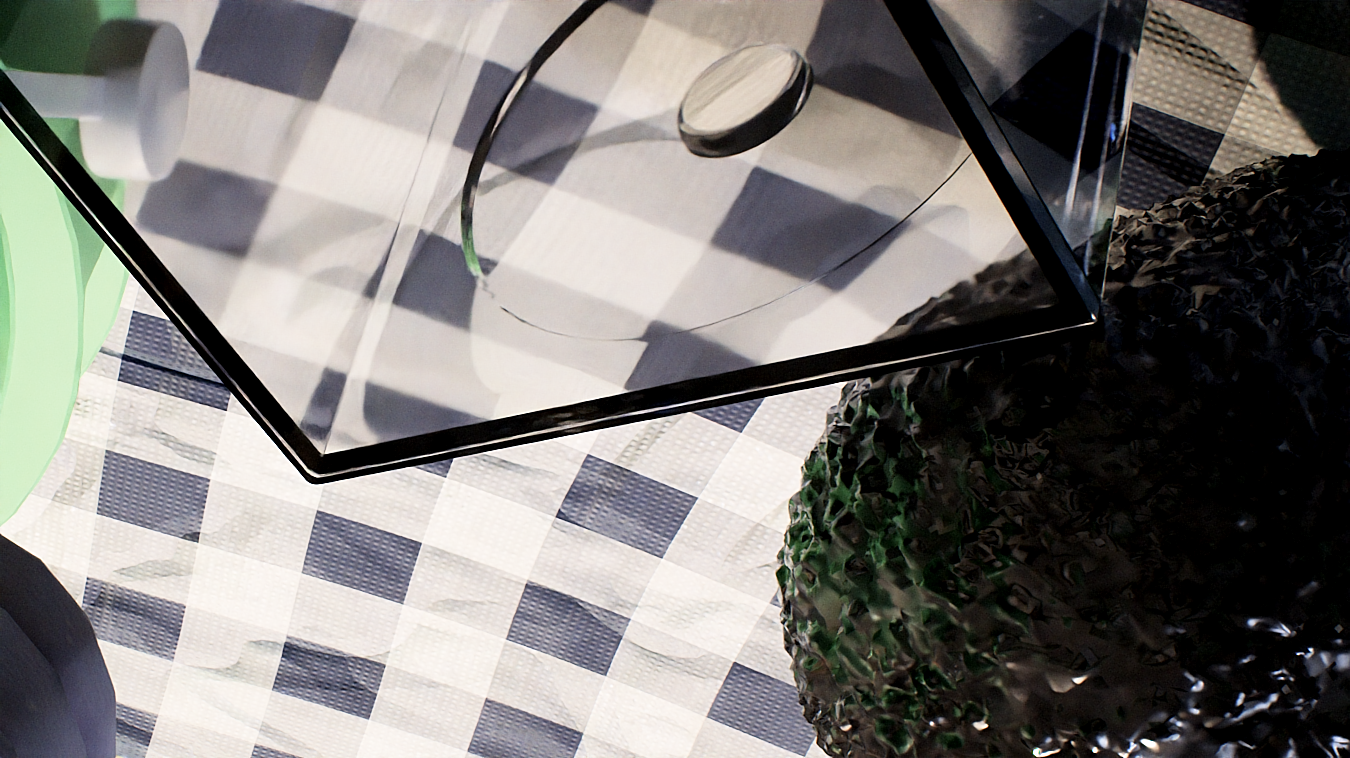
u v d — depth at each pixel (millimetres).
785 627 286
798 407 381
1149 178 337
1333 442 252
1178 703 254
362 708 456
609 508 406
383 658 445
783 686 426
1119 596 254
